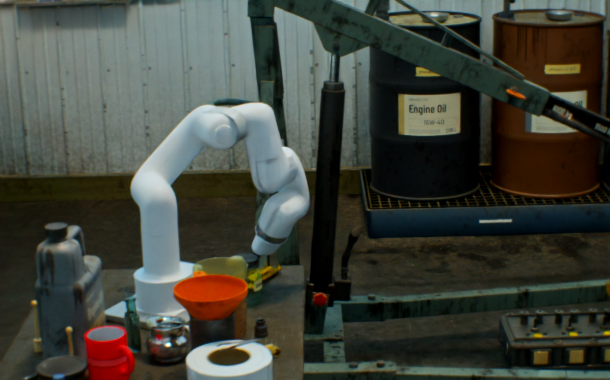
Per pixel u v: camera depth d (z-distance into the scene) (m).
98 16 6.179
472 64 3.774
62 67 6.259
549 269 5.208
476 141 5.815
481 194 5.851
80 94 6.317
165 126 6.368
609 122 3.835
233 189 6.444
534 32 5.531
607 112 6.260
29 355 2.346
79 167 6.433
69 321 2.239
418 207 5.669
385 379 3.757
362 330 4.601
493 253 5.439
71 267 2.215
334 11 3.726
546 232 5.690
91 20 6.204
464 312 4.400
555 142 5.649
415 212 5.650
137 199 2.493
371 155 5.930
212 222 6.015
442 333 4.549
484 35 6.228
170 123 6.363
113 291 2.691
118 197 6.458
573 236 5.644
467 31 5.577
